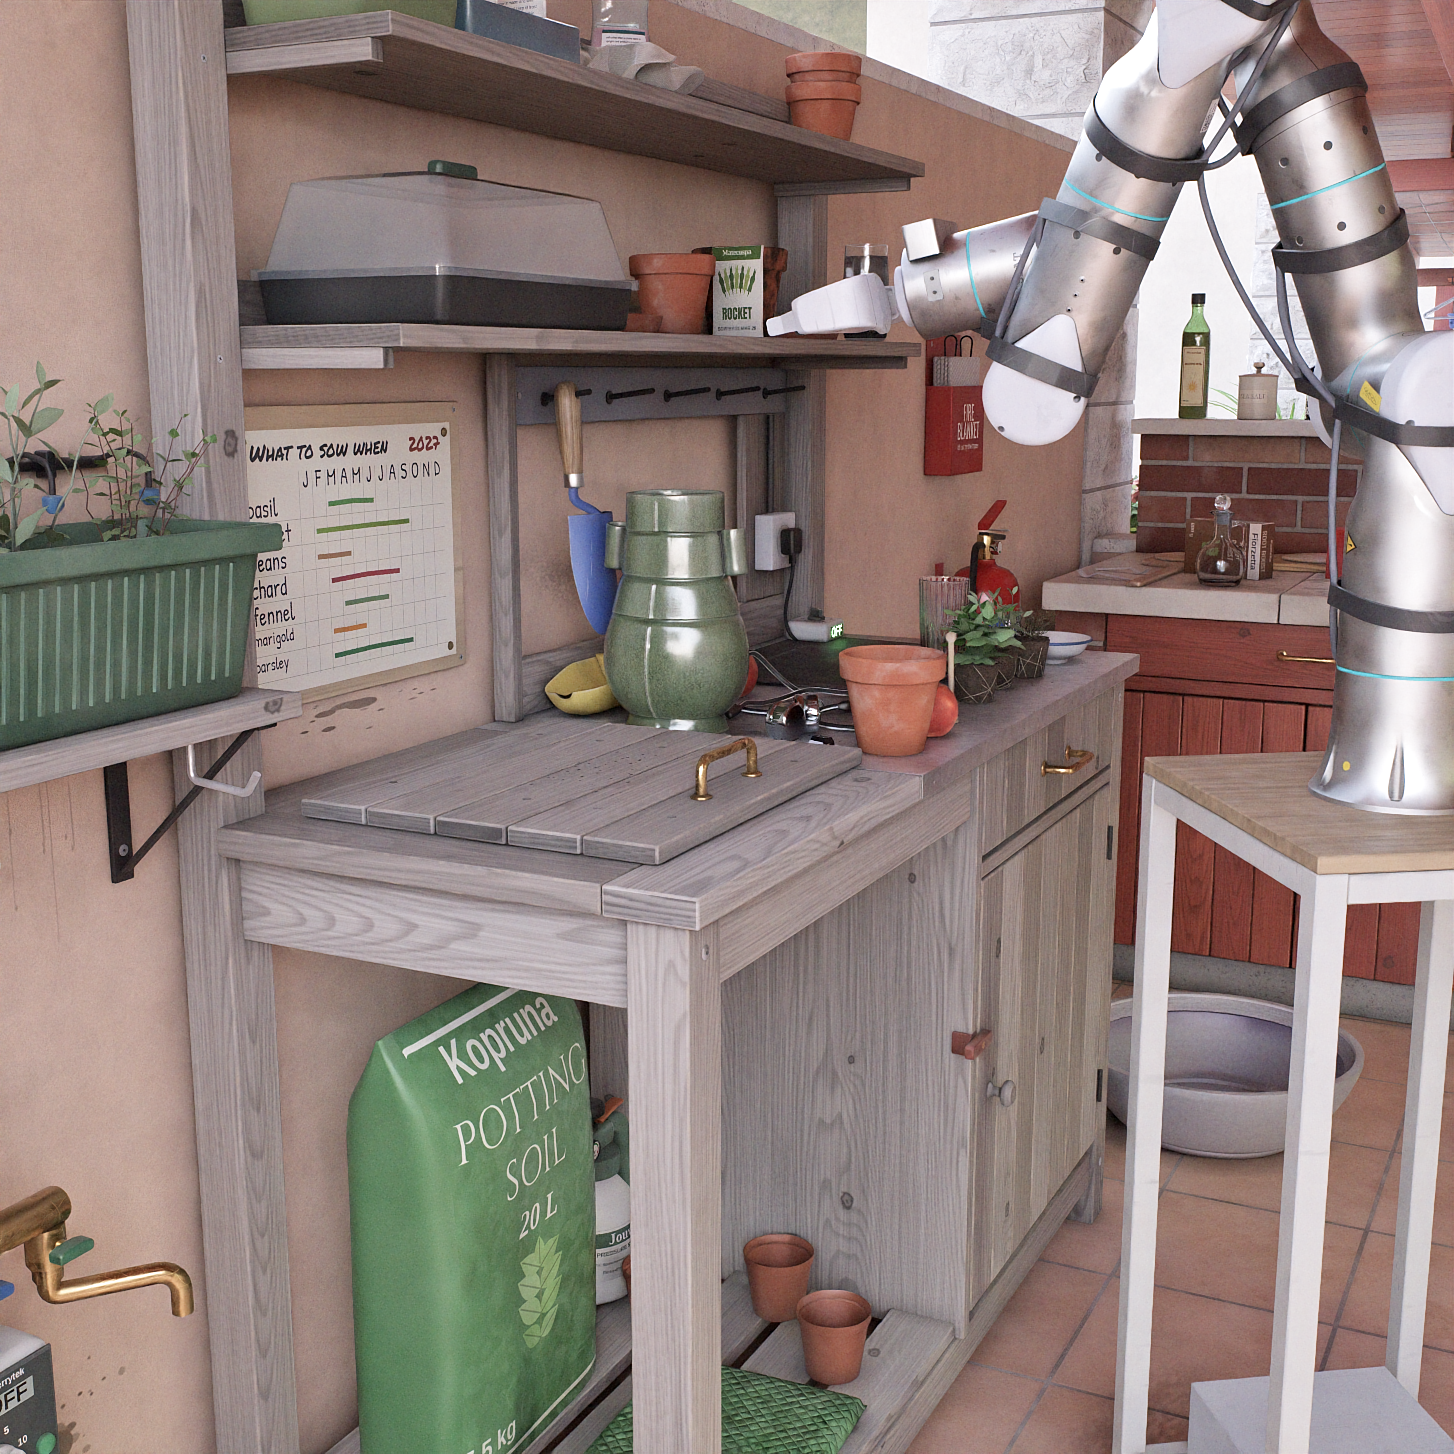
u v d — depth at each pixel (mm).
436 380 2048
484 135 2089
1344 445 1675
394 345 1570
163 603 1446
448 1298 1836
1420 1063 1925
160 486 1514
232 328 1633
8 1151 1584
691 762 1854
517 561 2139
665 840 1546
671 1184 1518
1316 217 1586
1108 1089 3054
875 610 3308
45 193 1529
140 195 1592
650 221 2449
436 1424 1859
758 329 2279
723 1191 2374
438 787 1743
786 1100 2305
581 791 1726
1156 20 1544
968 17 4403
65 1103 1639
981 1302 2342
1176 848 3798
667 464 2552
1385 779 1608
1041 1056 2459
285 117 1786
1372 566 1595
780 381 2773
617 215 2371
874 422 3225
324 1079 1975
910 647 2038
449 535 2080
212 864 1694
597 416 2297
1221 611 3630
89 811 1635
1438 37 6154
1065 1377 2382
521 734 1998
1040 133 3932
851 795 1794
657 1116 1512
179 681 1481
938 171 3401
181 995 1763
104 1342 1710
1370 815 1593
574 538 2151
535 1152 1941
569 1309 2045
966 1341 2288
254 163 1753
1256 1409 1869
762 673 2478
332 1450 1985
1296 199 1591
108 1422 1723
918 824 1959
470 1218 1842
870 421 3208
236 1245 1770
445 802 1683
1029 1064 2408
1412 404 1527
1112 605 3729
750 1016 2307
